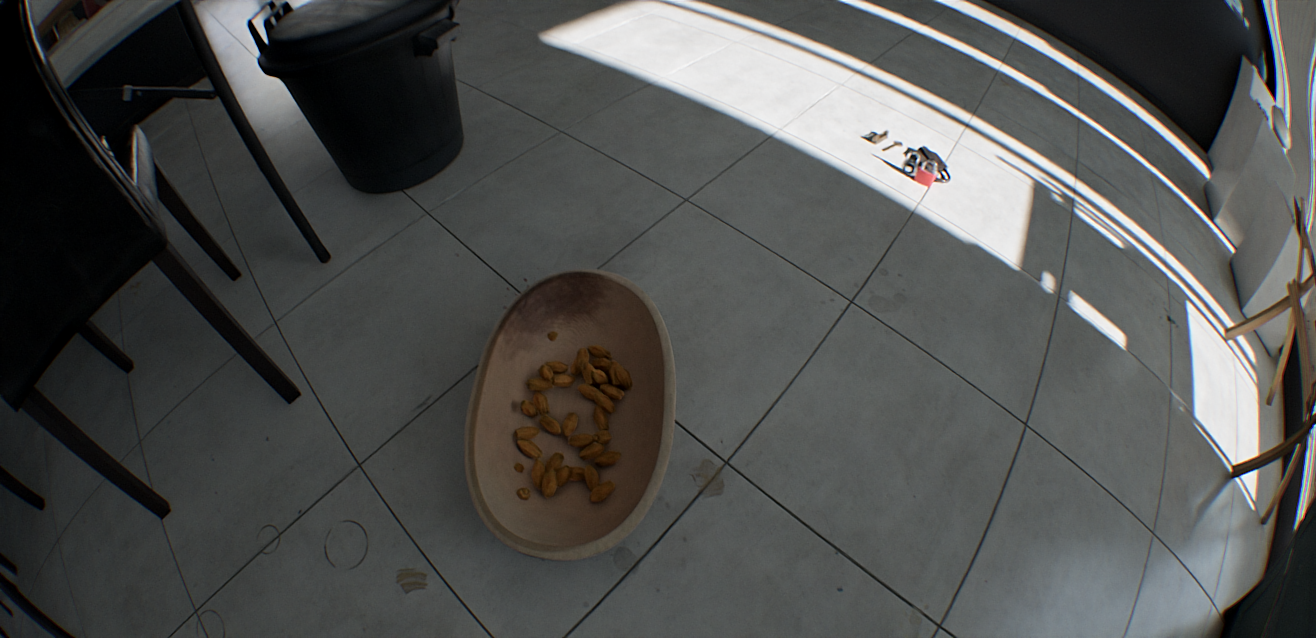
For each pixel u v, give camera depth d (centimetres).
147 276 102.2
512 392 77.2
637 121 131.1
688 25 175.2
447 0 90.5
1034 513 65.4
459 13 193.3
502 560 66.0
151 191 55.3
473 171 119.2
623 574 64.9
